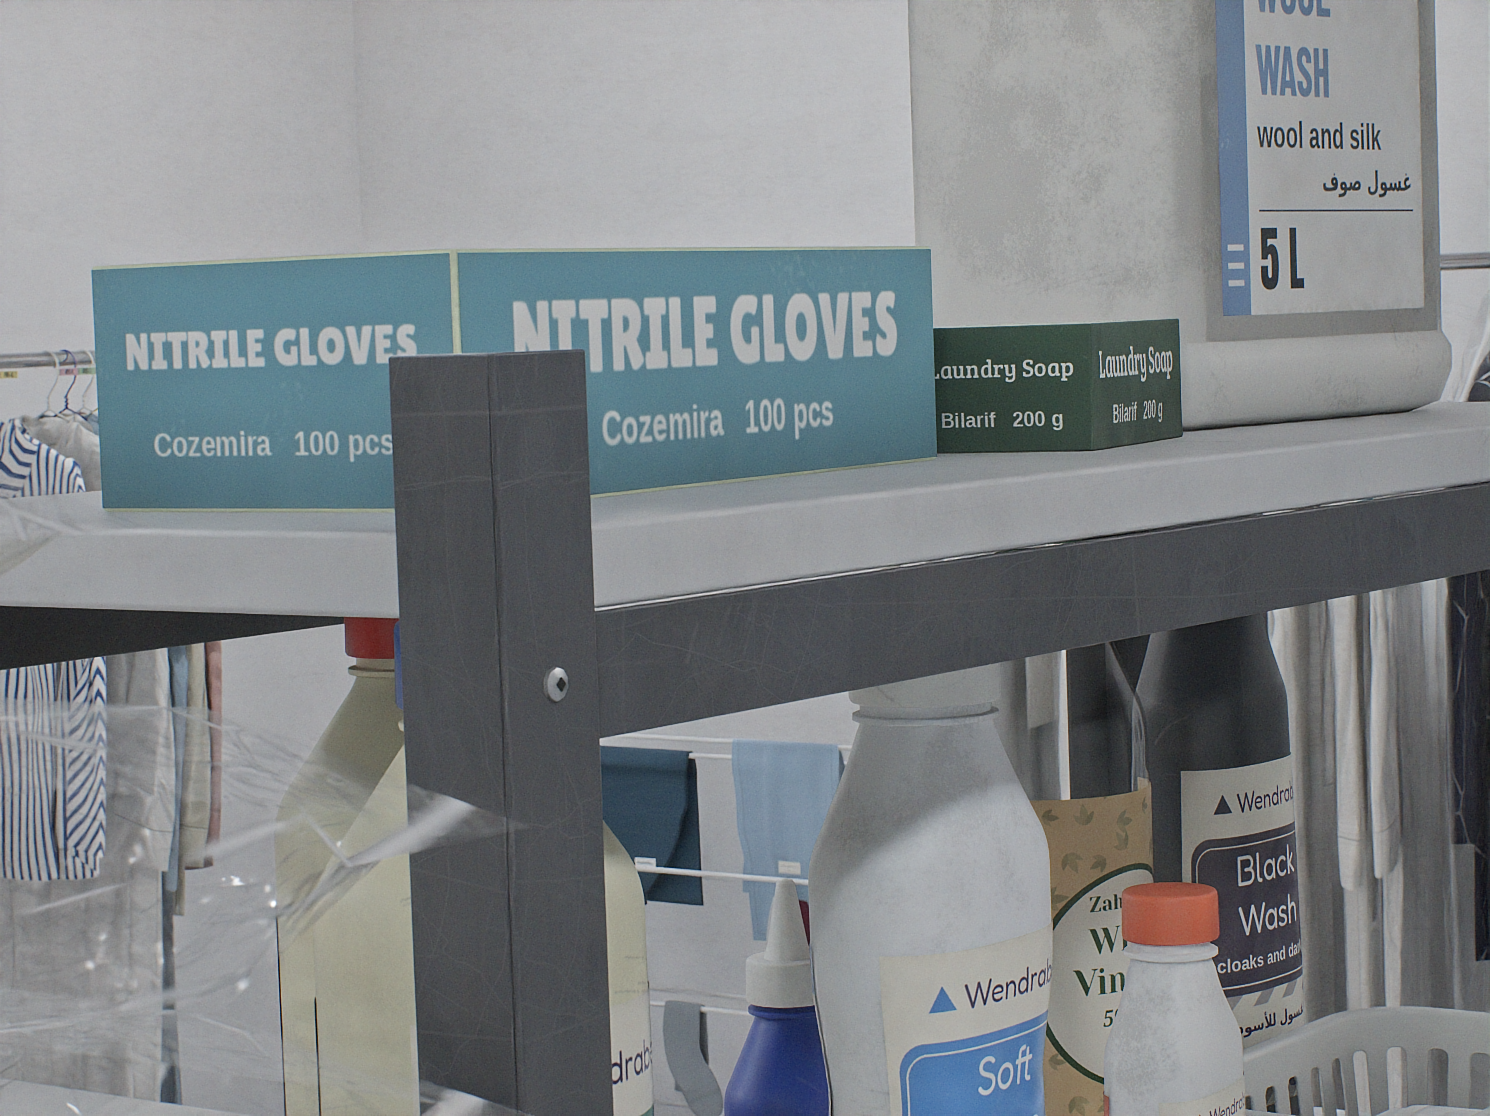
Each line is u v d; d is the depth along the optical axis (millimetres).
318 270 879
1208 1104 1138
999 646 942
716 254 957
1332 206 1271
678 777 6106
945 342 1102
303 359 884
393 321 868
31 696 5700
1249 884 1391
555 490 785
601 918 800
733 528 844
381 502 874
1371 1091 1391
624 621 810
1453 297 5495
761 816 5957
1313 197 1261
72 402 6242
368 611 800
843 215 6169
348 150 6814
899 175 6092
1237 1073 1160
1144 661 1405
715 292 957
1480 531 1190
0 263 6102
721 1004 6465
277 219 6657
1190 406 1209
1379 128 1294
